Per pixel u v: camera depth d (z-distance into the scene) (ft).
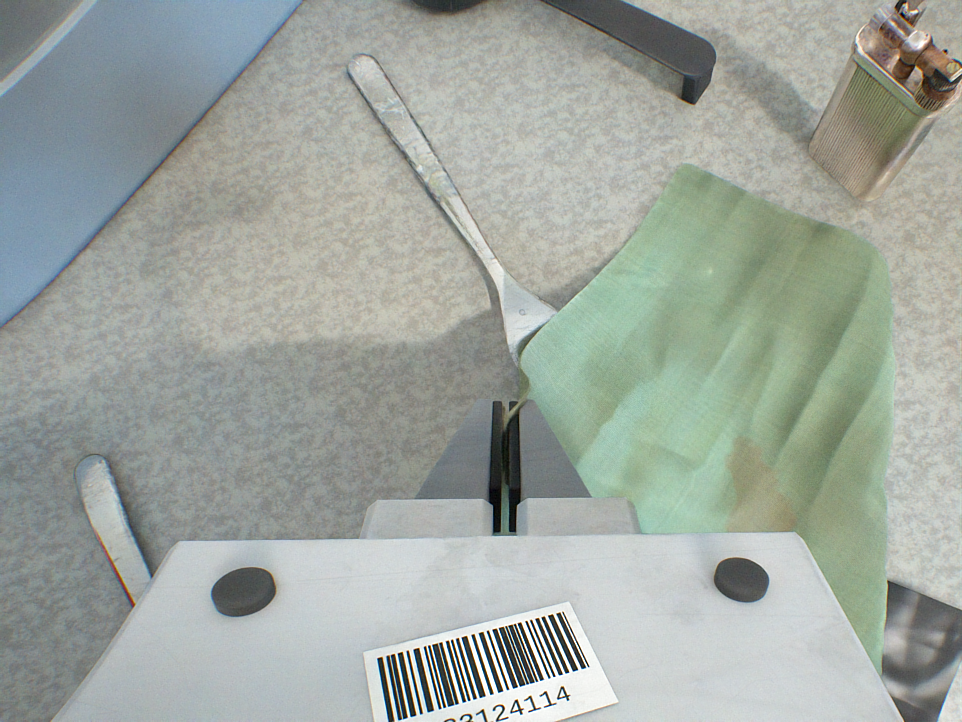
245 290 0.763
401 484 0.716
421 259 0.758
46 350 0.762
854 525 0.653
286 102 0.801
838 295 0.697
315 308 0.755
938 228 0.734
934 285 0.724
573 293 0.743
